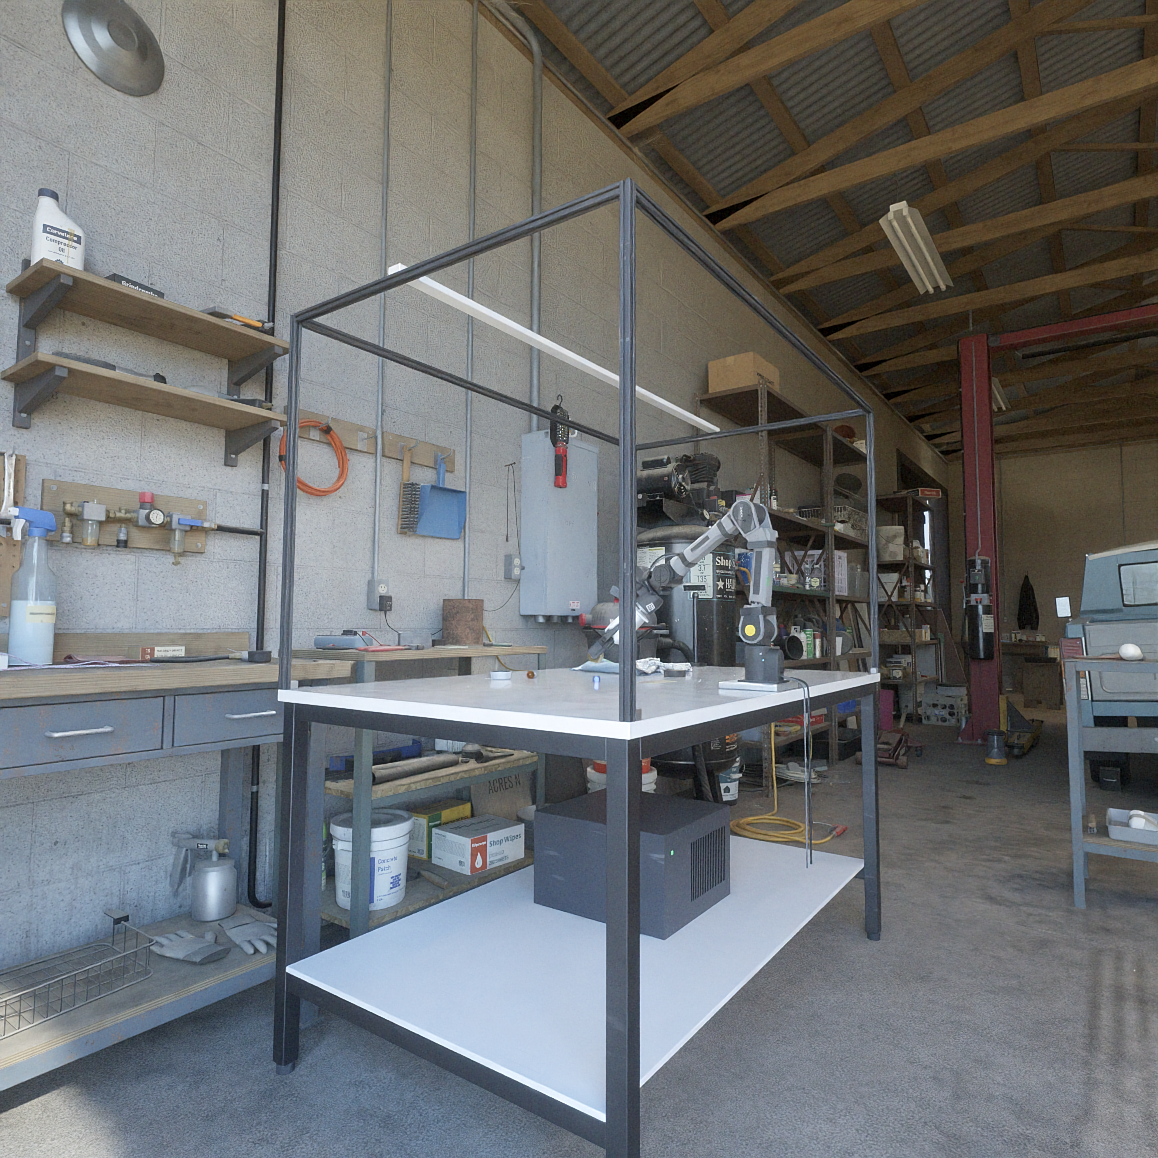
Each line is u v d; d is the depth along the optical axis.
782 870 2.258
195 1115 1.468
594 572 3.436
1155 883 2.833
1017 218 5.097
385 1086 1.563
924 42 4.199
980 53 4.176
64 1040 1.395
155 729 1.546
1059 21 3.980
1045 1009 1.893
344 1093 1.539
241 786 2.079
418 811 2.558
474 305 1.688
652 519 3.673
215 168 2.193
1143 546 5.229
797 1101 1.521
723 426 5.041
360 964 1.619
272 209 2.302
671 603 3.355
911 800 4.168
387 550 2.662
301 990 1.572
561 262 3.588
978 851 3.226
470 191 3.066
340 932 2.342
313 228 2.460
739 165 4.870
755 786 4.510
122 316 1.875
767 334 5.767
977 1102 1.521
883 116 4.474
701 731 1.351
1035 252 6.685
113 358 1.948
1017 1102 1.522
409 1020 1.391
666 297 4.445
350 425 2.526
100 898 1.877
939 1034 1.774
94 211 1.923
